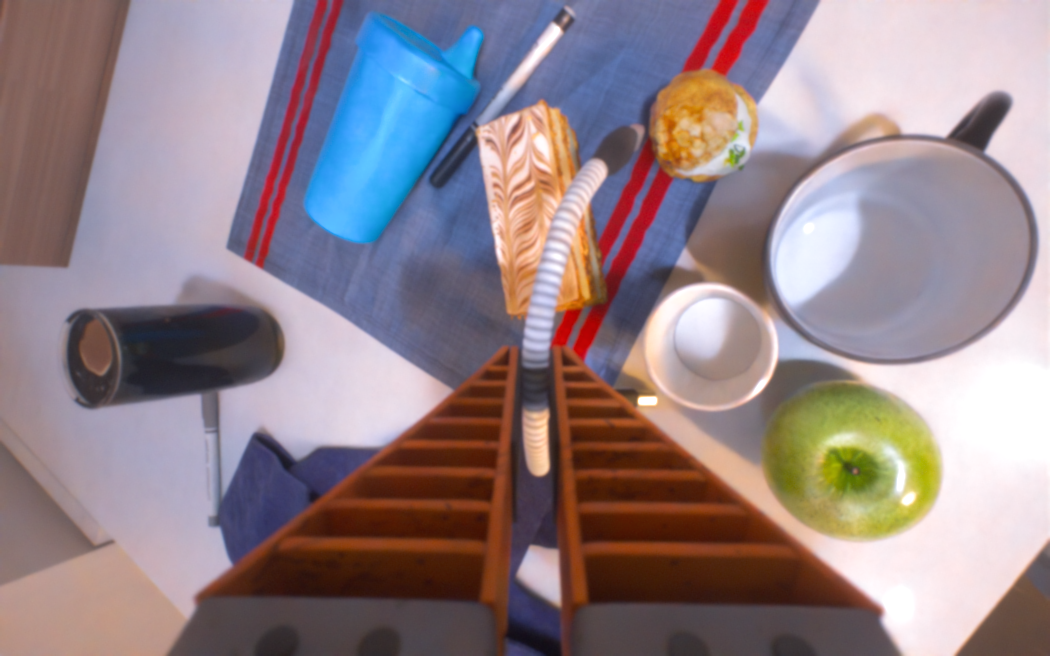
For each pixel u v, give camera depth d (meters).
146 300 0.527
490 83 0.363
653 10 0.317
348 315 0.424
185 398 0.511
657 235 0.323
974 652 0.820
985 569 0.268
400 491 0.088
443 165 0.367
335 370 0.434
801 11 0.286
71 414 0.592
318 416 0.444
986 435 0.265
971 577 0.271
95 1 0.491
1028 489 0.260
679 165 0.285
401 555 0.072
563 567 0.082
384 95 0.314
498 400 0.111
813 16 0.285
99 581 0.611
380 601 0.063
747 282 0.305
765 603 0.074
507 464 0.090
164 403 0.525
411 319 0.400
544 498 0.335
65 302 0.585
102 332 0.341
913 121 0.270
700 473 0.087
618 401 0.111
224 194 0.475
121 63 0.523
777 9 0.291
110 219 0.544
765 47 0.294
